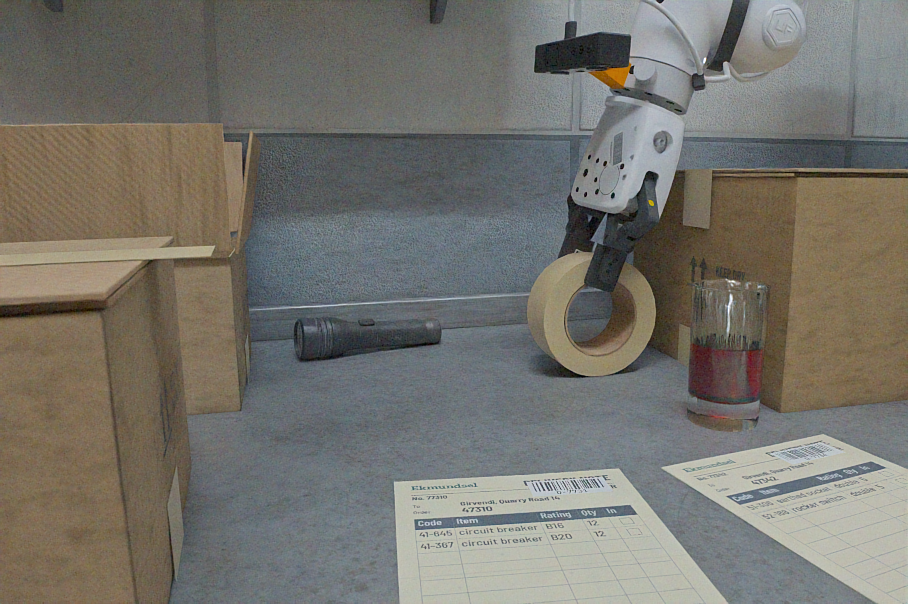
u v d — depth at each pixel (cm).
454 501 39.9
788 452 46.0
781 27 59.0
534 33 84.2
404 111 81.8
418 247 85.1
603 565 33.0
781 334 53.4
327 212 81.5
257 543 35.4
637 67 58.1
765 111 94.5
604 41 53.3
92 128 48.1
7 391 20.7
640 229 58.5
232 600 30.5
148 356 29.2
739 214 58.1
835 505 38.5
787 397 53.8
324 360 71.4
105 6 71.7
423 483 42.2
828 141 98.2
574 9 85.1
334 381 64.0
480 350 75.0
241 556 34.1
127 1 72.2
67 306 21.2
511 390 60.9
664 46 58.6
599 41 53.3
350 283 83.7
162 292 35.5
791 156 96.8
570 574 32.3
